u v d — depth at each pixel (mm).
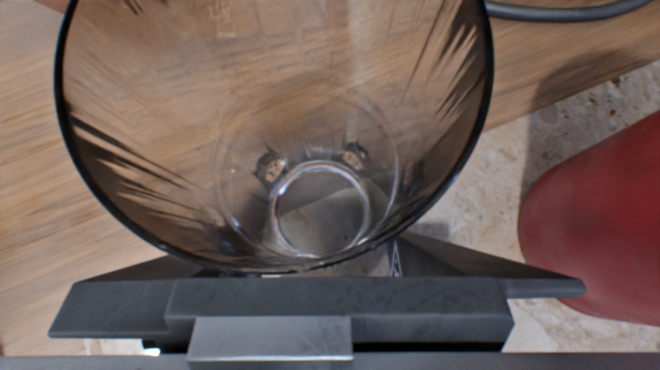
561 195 176
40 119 239
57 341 214
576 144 225
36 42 249
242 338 62
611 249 144
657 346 204
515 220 218
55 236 225
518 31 241
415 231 219
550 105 230
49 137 237
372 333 68
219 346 61
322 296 67
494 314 65
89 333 68
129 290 74
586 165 166
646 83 231
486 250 216
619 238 139
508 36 241
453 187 223
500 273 80
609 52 237
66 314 70
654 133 130
